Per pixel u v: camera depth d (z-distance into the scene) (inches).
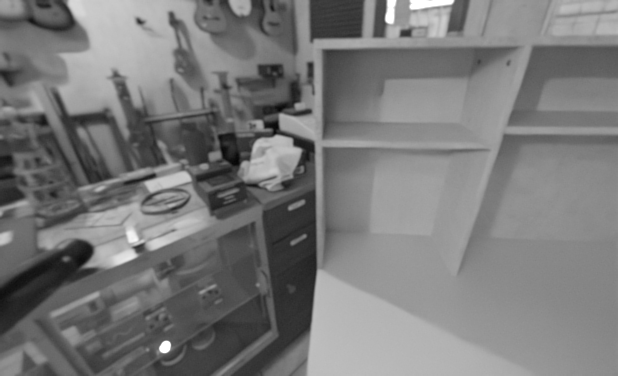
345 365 20.12
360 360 20.44
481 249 31.92
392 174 30.83
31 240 23.09
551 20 69.27
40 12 77.96
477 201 23.71
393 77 25.90
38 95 76.63
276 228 33.93
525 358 20.45
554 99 25.71
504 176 29.87
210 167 31.27
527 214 31.94
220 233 28.44
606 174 28.84
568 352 20.82
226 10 116.81
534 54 24.07
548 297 25.54
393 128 25.54
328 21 120.77
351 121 28.27
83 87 93.53
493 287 26.70
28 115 78.76
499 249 31.88
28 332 19.62
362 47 18.65
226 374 36.97
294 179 36.13
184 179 35.77
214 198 28.15
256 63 134.64
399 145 21.82
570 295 25.72
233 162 40.26
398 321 23.40
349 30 114.38
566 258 30.37
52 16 79.78
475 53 24.25
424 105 26.92
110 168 107.06
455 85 25.81
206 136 129.62
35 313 19.40
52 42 84.99
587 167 28.63
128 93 90.81
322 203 25.55
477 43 18.00
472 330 22.57
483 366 19.95
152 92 108.17
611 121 21.65
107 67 96.12
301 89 153.11
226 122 121.98
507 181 30.12
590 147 27.60
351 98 27.15
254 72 135.53
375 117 27.87
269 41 135.45
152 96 108.64
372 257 30.85
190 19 108.69
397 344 21.54
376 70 25.73
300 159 35.66
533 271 28.61
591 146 27.55
